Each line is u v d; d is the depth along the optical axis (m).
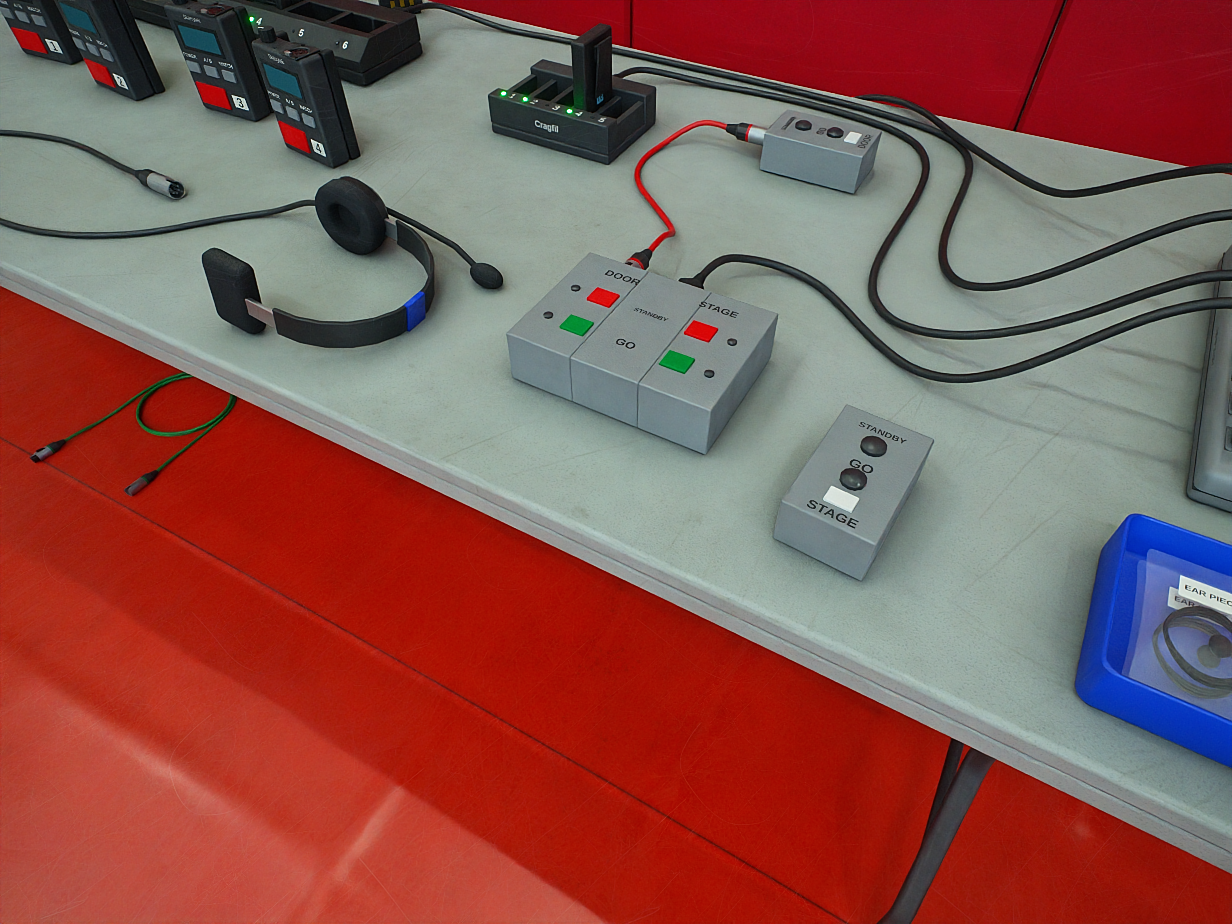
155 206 0.846
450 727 1.226
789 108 1.002
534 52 1.118
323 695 1.262
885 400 0.650
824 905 1.065
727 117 0.986
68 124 0.965
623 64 1.091
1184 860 1.106
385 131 0.962
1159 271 0.766
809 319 0.721
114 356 1.805
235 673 1.288
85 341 1.840
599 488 0.587
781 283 0.757
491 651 1.311
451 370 0.675
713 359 0.608
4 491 1.543
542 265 0.778
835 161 0.847
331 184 0.741
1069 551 0.549
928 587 0.530
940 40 1.099
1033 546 0.552
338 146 0.890
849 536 0.508
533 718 1.235
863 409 0.643
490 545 1.454
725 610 0.536
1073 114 1.079
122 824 1.137
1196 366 0.676
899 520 0.567
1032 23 1.037
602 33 0.876
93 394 1.723
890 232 0.802
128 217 0.832
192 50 0.937
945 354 0.688
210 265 0.654
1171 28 0.975
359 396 0.654
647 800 1.153
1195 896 1.078
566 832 1.124
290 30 1.056
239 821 1.138
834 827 1.129
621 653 1.308
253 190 0.869
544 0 1.351
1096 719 0.470
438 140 0.947
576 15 1.340
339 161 0.900
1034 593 0.527
